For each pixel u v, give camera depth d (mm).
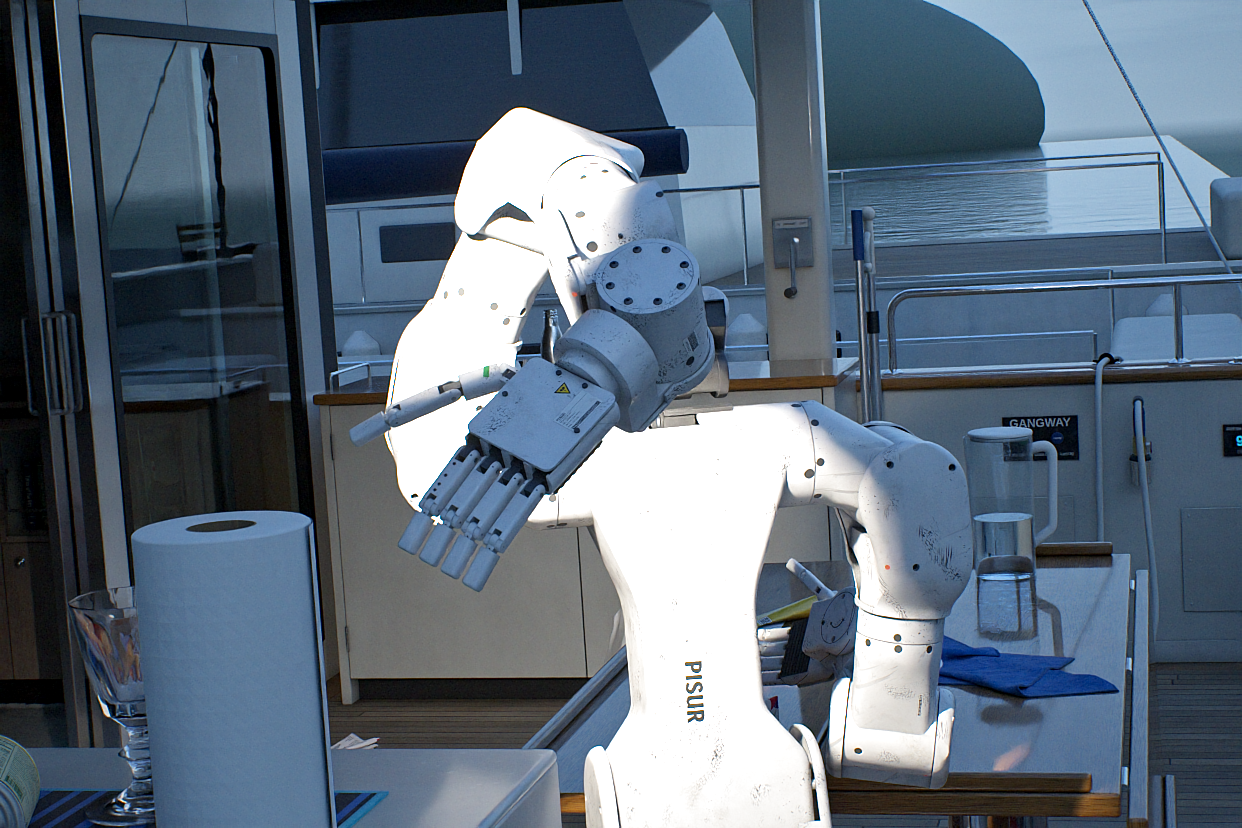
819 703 2891
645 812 2065
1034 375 5932
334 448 5969
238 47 6236
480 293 1980
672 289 1595
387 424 1606
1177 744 5170
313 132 6403
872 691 2196
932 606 2154
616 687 3072
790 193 6066
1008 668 2986
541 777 1648
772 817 2087
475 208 1898
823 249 6075
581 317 1603
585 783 2142
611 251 1633
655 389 1622
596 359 1578
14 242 6577
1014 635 3208
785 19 6009
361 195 10139
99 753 1760
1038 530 5991
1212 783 4850
